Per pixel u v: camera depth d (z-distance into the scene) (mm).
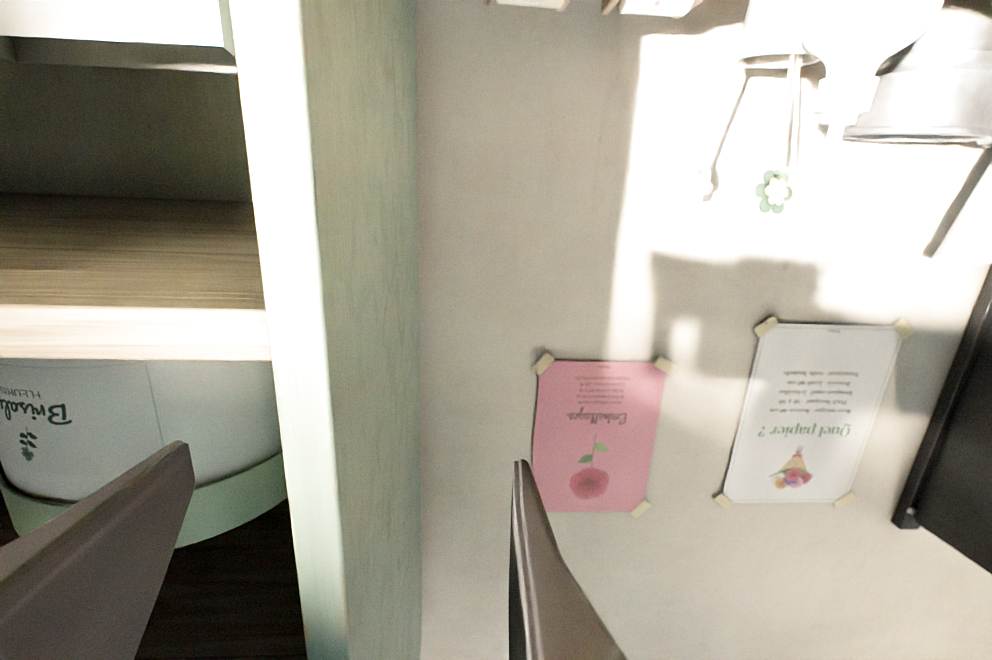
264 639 392
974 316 674
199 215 396
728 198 603
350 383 210
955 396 701
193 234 309
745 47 430
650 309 645
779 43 409
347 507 208
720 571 811
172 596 425
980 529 672
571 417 689
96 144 493
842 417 720
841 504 774
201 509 271
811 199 610
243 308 171
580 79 547
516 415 685
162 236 298
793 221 618
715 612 842
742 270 636
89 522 82
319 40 155
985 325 665
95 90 477
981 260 576
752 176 596
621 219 602
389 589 353
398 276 372
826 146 329
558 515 749
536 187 583
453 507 731
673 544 784
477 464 708
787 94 418
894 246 639
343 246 192
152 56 313
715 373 684
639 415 695
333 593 207
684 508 761
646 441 711
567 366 662
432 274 610
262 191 152
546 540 82
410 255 463
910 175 608
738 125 575
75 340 168
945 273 657
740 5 533
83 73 472
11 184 500
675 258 624
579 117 560
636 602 821
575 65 541
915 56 415
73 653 80
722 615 846
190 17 231
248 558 468
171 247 267
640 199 596
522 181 579
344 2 187
